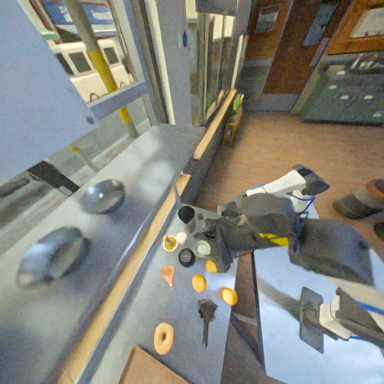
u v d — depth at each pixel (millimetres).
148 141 347
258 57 2806
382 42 2142
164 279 613
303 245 178
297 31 2403
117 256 164
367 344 428
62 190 362
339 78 2240
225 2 888
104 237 183
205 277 601
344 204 1492
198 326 503
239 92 3419
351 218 1495
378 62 2291
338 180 1861
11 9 126
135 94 292
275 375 409
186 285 590
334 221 173
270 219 177
